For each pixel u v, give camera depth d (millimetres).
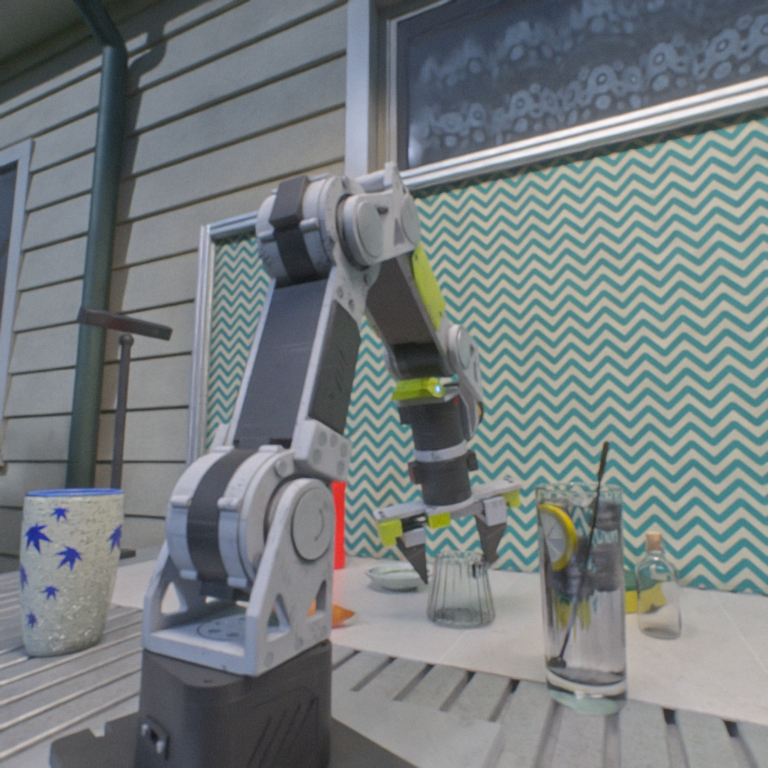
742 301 727
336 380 306
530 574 780
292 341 310
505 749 306
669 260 774
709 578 706
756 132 744
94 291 1464
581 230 837
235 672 225
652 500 748
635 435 767
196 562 251
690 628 527
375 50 1271
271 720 231
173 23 1565
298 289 328
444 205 951
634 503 757
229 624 268
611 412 786
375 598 639
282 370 304
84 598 456
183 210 1462
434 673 415
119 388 933
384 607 599
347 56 1250
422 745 287
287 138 1321
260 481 245
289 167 1294
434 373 503
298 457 267
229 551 238
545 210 867
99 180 1505
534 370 844
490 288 894
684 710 355
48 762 271
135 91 1613
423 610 588
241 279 1151
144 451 1399
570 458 804
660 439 752
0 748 307
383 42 1278
